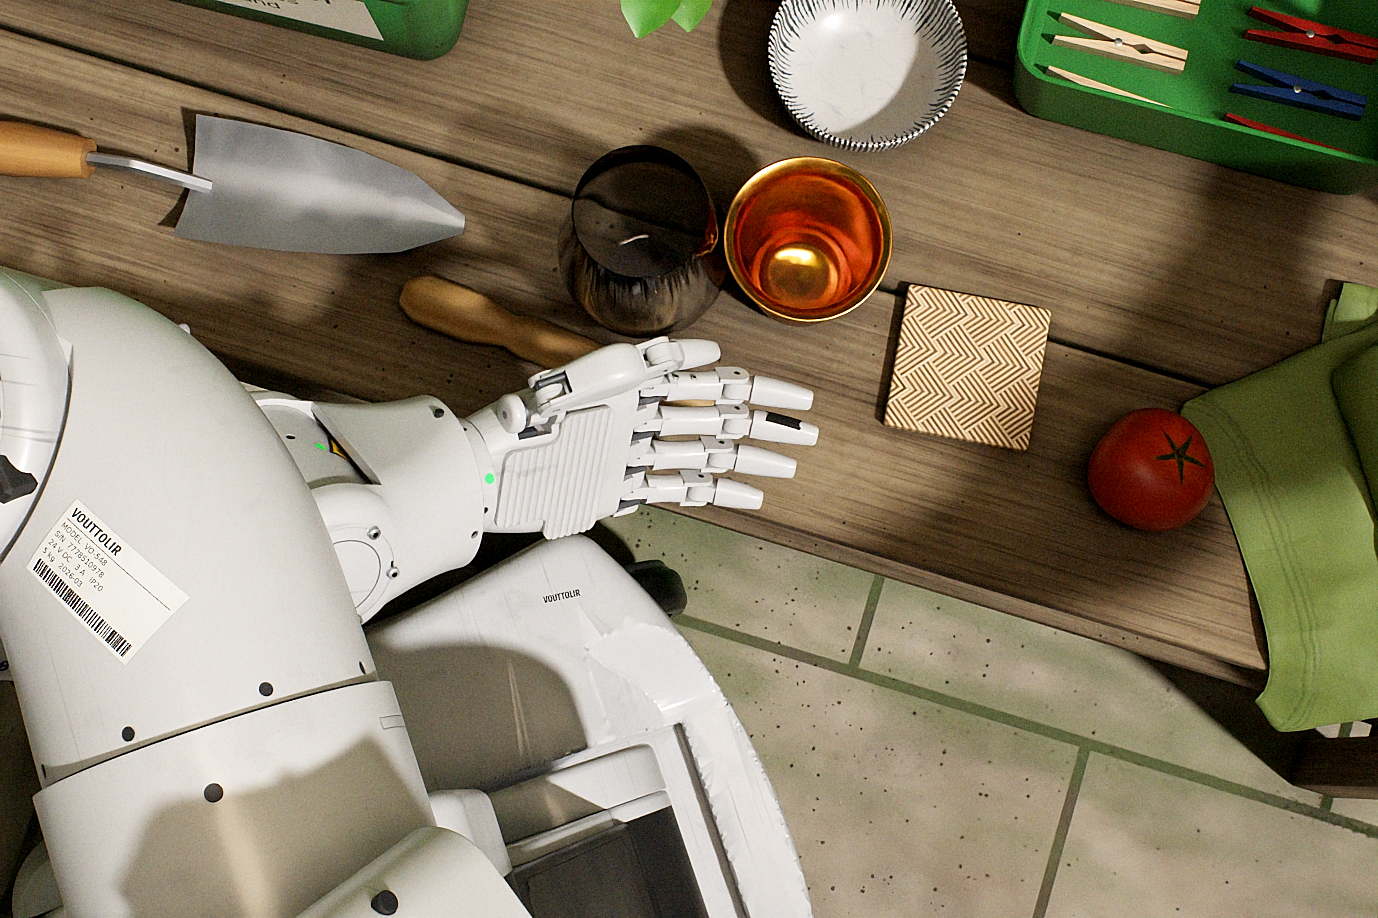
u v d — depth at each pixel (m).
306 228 1.137
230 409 0.584
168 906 0.537
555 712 1.568
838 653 1.953
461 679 1.571
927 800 1.934
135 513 0.555
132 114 1.157
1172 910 1.920
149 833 0.539
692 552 1.966
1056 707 1.946
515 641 1.576
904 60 1.156
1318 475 1.122
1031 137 1.156
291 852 0.541
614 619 1.578
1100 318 1.142
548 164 1.153
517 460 0.949
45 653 0.557
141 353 0.578
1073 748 1.940
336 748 0.556
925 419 1.124
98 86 1.159
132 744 0.545
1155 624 1.118
